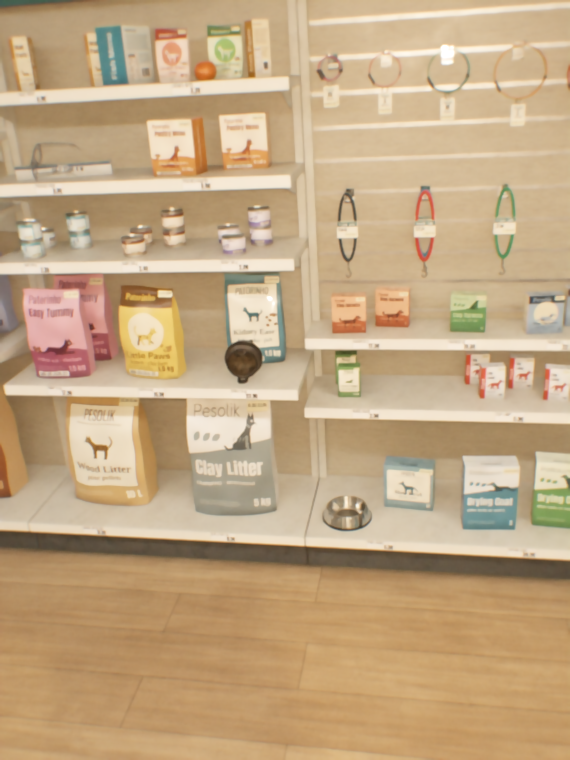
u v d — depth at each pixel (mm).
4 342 2564
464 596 2363
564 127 2211
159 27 2284
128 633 2294
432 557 2461
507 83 2188
